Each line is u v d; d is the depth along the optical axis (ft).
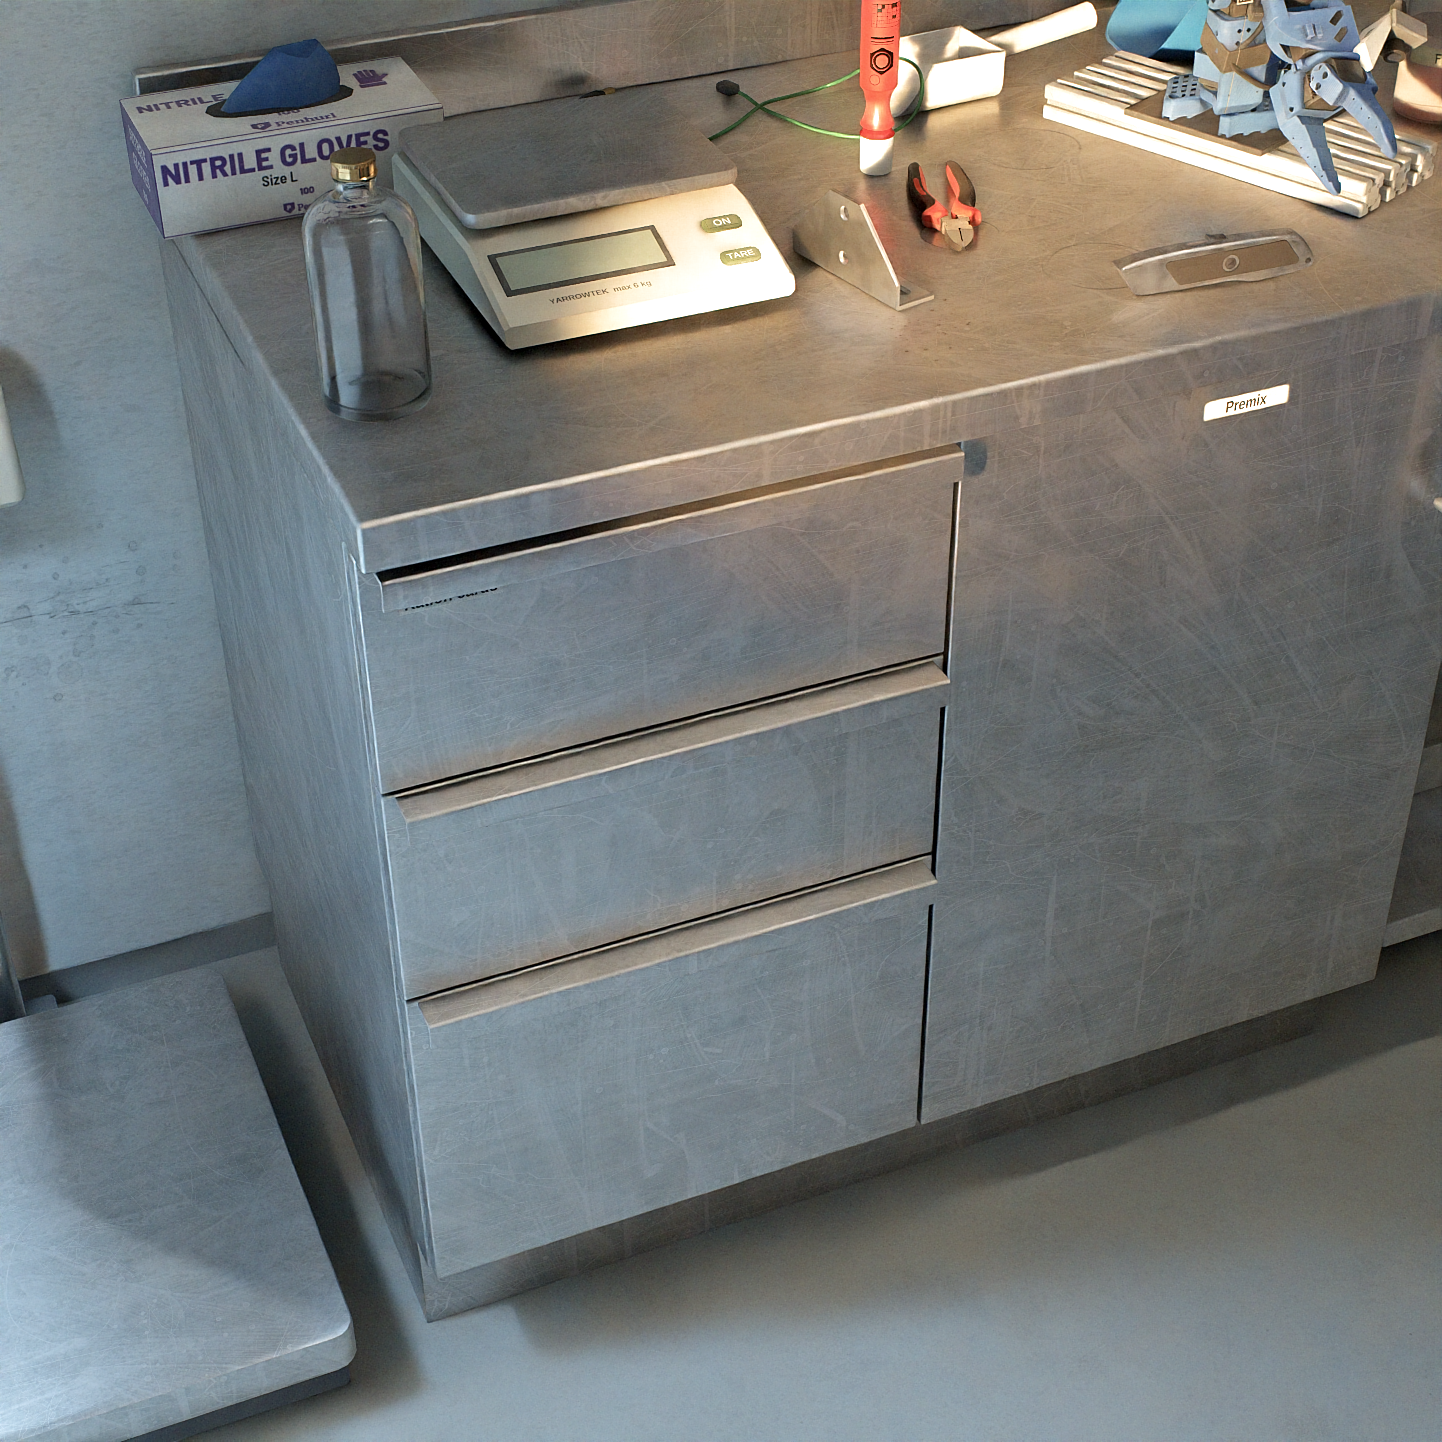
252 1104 7.315
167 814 7.929
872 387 5.524
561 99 6.993
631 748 5.756
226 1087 7.376
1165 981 7.147
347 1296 7.118
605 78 7.013
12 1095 7.357
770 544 5.635
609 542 5.325
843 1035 6.704
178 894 8.129
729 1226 7.326
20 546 7.178
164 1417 6.485
